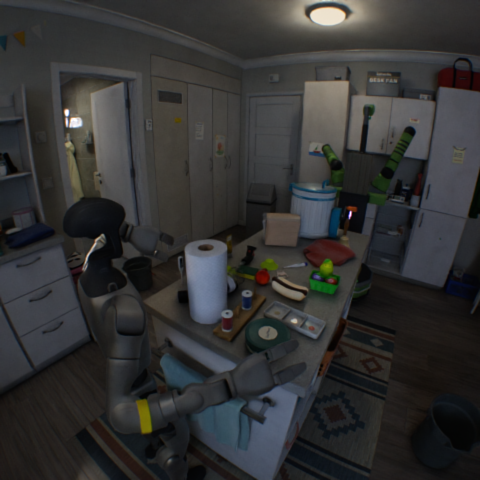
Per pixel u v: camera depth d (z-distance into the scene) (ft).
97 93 8.040
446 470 2.906
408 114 7.234
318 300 2.881
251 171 12.892
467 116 5.887
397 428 3.840
